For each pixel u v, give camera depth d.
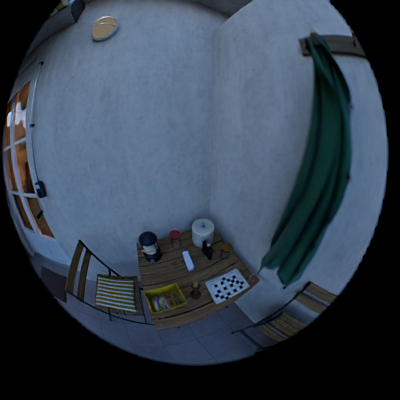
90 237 0.537
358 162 0.097
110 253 0.621
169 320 0.200
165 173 0.739
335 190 0.129
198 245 0.675
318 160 0.170
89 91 0.443
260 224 0.491
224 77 0.655
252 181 0.548
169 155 0.731
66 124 0.401
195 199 0.875
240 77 0.540
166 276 0.455
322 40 0.083
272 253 0.243
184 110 0.722
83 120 0.459
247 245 0.561
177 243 0.706
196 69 0.701
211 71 0.749
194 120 0.763
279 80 0.350
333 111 0.125
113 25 0.344
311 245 0.138
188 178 0.817
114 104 0.534
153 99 0.628
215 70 0.724
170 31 0.562
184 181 0.808
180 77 0.668
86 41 0.323
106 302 0.227
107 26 0.319
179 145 0.748
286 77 0.318
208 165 0.871
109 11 0.309
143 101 0.605
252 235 0.533
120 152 0.596
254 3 0.278
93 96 0.463
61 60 0.257
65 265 0.405
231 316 0.426
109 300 0.255
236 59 0.535
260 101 0.460
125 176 0.629
